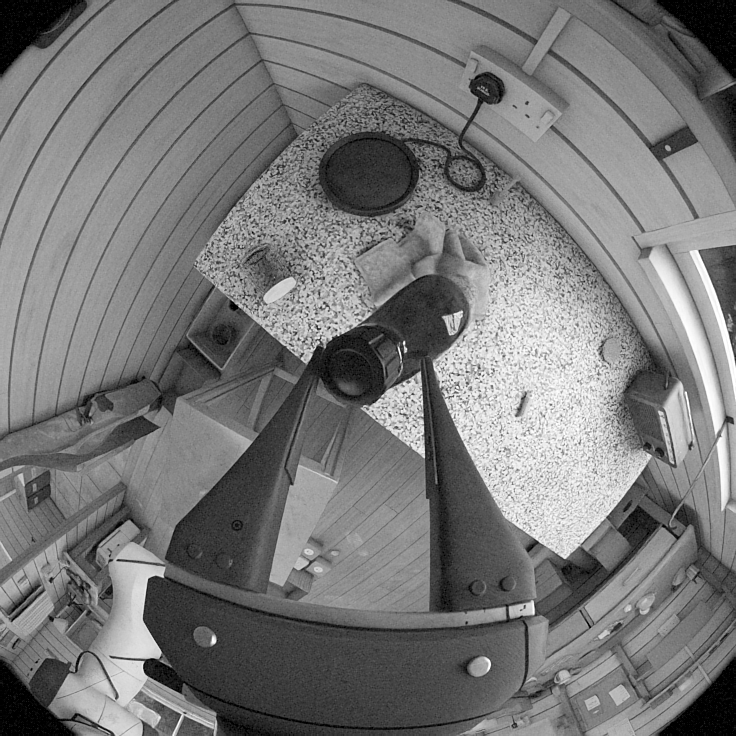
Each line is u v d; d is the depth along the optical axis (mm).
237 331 1414
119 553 312
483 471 537
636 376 494
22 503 1331
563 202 399
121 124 316
